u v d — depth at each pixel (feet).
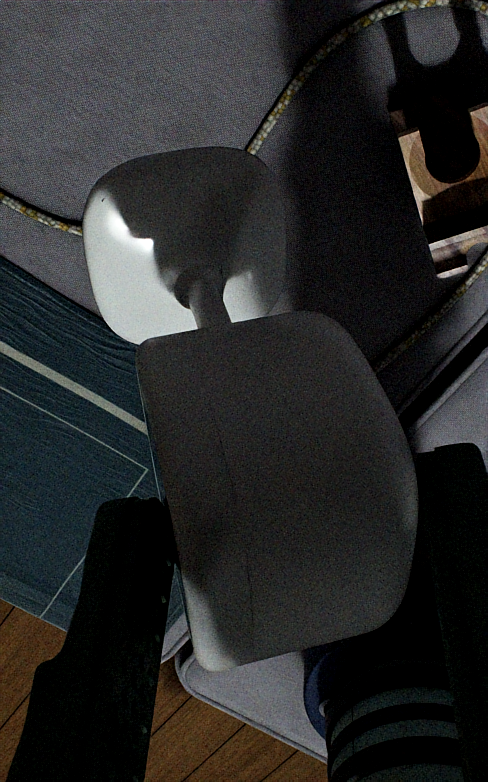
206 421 0.424
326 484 0.412
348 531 0.418
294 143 1.561
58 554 2.142
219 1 1.443
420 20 1.438
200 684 2.376
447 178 1.432
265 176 0.668
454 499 0.434
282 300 1.731
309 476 0.411
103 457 1.970
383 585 0.450
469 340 1.768
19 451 1.977
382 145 1.553
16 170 1.623
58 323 1.786
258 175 0.664
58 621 2.267
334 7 1.436
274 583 0.423
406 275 1.684
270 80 1.505
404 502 0.425
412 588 2.083
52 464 1.991
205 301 0.636
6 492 2.045
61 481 2.016
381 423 0.429
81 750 0.381
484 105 1.240
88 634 0.428
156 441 0.426
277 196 0.683
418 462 0.464
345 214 1.626
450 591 0.394
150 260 0.678
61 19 1.475
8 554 2.153
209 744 4.918
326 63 1.484
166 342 0.481
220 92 1.522
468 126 1.440
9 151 1.605
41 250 1.708
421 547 2.055
